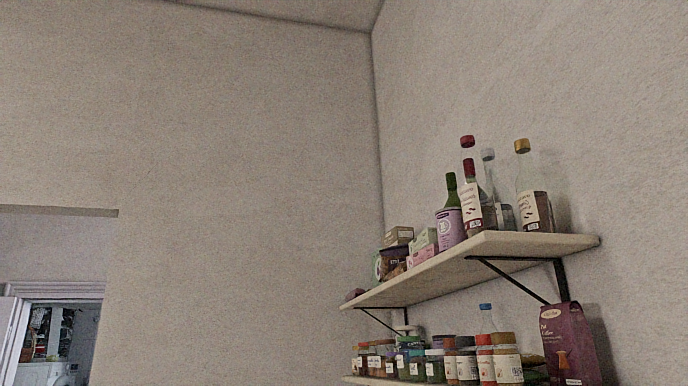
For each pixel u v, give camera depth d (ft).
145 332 5.235
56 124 5.911
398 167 6.133
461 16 4.534
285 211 6.269
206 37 7.058
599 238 2.623
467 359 2.707
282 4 7.284
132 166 5.956
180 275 5.580
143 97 6.382
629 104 2.471
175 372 5.156
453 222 2.997
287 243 6.097
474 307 3.958
